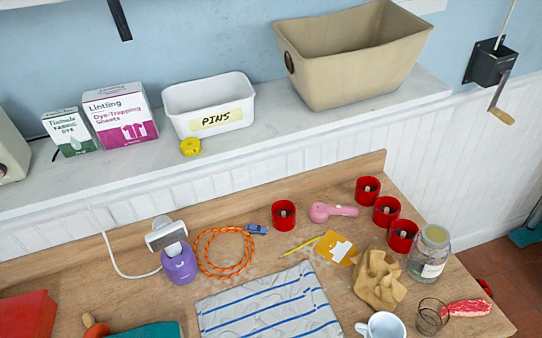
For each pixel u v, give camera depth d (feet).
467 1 3.377
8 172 2.393
